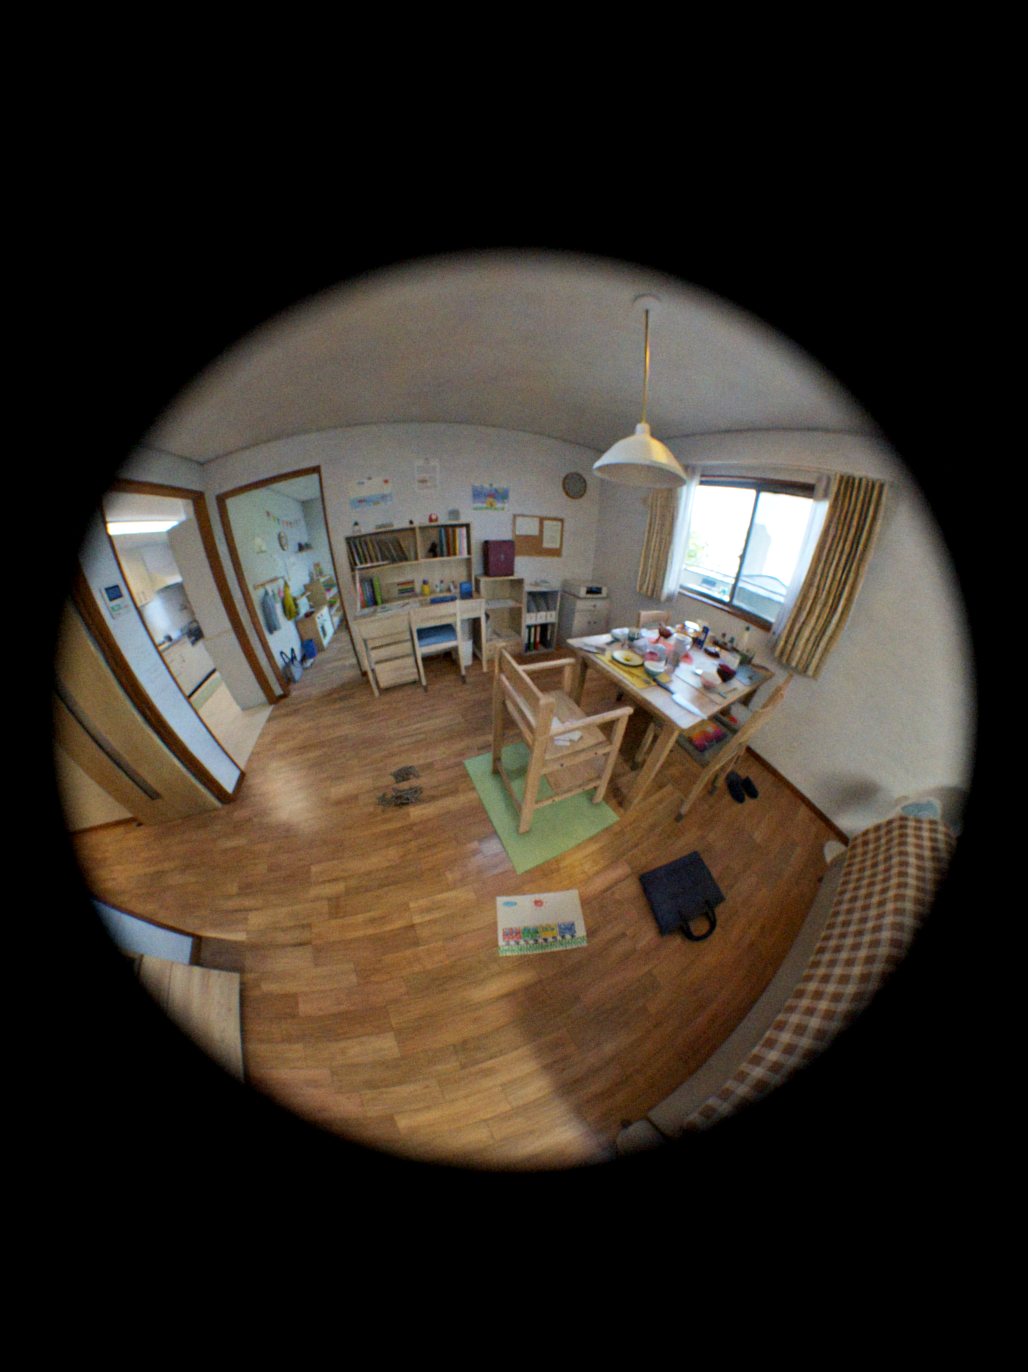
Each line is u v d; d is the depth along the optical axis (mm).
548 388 942
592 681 2444
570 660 1252
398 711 2025
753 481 972
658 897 880
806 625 967
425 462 1560
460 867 1081
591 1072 372
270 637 2056
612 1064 386
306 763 1512
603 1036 480
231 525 1225
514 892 993
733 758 1186
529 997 627
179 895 563
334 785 1396
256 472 977
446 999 605
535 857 1130
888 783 605
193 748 884
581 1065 398
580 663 1418
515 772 1561
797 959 407
